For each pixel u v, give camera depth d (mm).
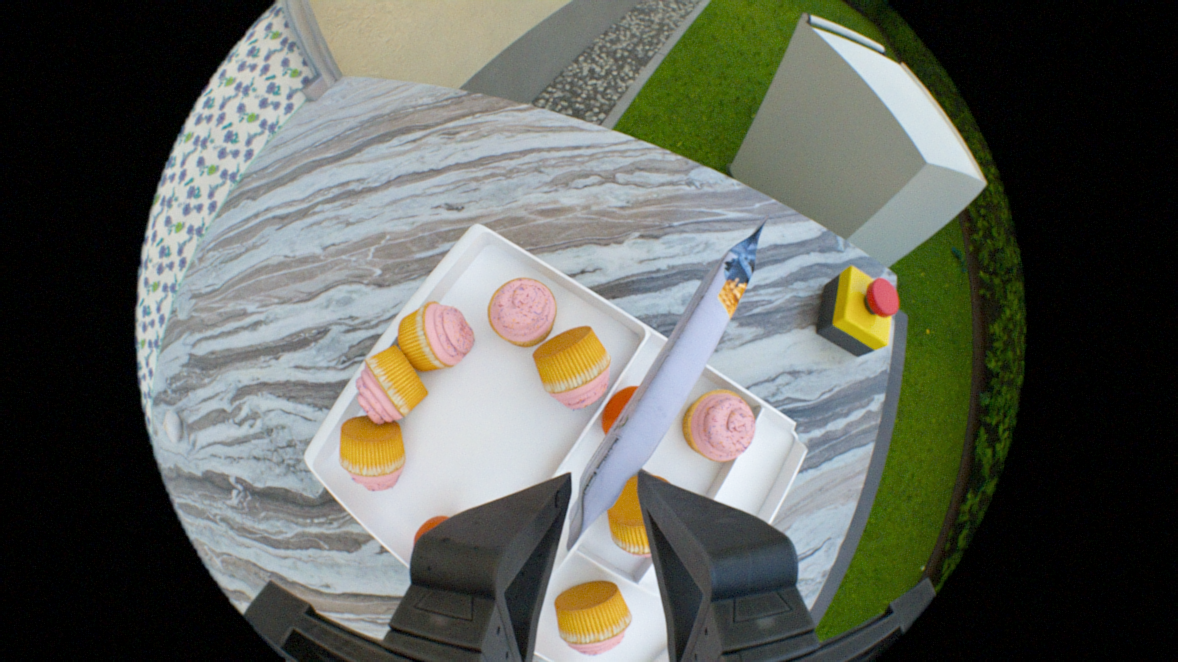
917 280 1175
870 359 336
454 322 288
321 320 344
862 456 302
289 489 285
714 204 392
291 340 337
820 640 741
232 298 353
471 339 307
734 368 333
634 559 276
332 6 406
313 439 283
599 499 116
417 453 302
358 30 522
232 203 409
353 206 392
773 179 945
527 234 376
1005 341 833
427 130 431
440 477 296
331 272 363
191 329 338
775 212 392
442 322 285
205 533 240
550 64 1367
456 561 59
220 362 325
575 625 211
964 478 867
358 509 268
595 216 383
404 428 309
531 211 385
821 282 364
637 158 412
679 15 1758
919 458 937
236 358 328
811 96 669
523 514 84
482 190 395
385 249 371
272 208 398
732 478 297
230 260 372
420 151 418
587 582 269
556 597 264
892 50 2189
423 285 330
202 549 223
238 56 240
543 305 291
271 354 331
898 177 504
